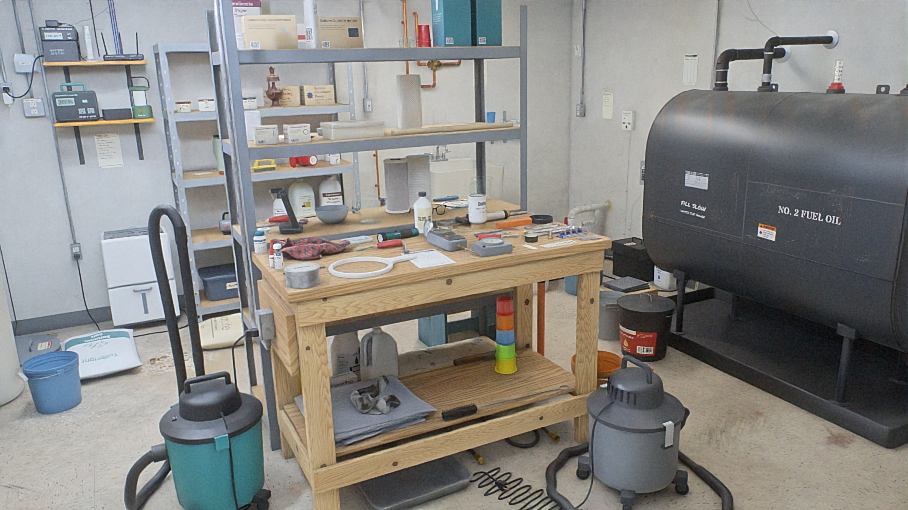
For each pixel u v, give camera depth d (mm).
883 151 2803
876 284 2882
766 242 3341
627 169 5389
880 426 2884
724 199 3532
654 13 4892
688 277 4003
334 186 4854
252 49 2572
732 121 3501
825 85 3826
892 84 3504
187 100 4535
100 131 4347
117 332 4088
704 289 4652
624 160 5405
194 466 2401
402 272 2379
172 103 4095
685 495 2603
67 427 3229
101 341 3939
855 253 2944
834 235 3018
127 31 4289
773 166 3245
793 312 3431
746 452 2877
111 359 3742
